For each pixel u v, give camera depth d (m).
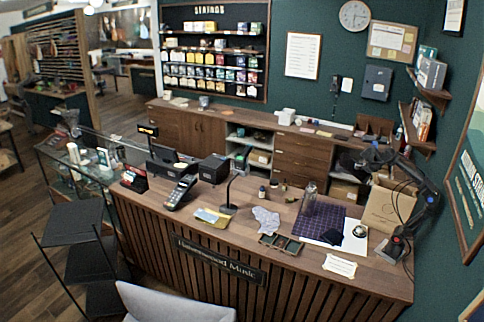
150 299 1.254
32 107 4.990
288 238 1.338
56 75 4.816
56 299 1.822
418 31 2.064
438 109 1.378
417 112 1.530
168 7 3.175
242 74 2.990
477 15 0.843
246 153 1.586
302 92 2.885
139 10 8.335
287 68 2.838
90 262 1.616
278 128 2.774
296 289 1.285
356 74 2.526
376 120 2.602
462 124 0.962
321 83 2.741
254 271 1.361
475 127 0.802
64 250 2.314
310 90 2.832
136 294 1.274
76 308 1.783
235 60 3.076
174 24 3.245
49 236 1.250
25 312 1.646
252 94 3.030
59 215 1.502
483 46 0.790
